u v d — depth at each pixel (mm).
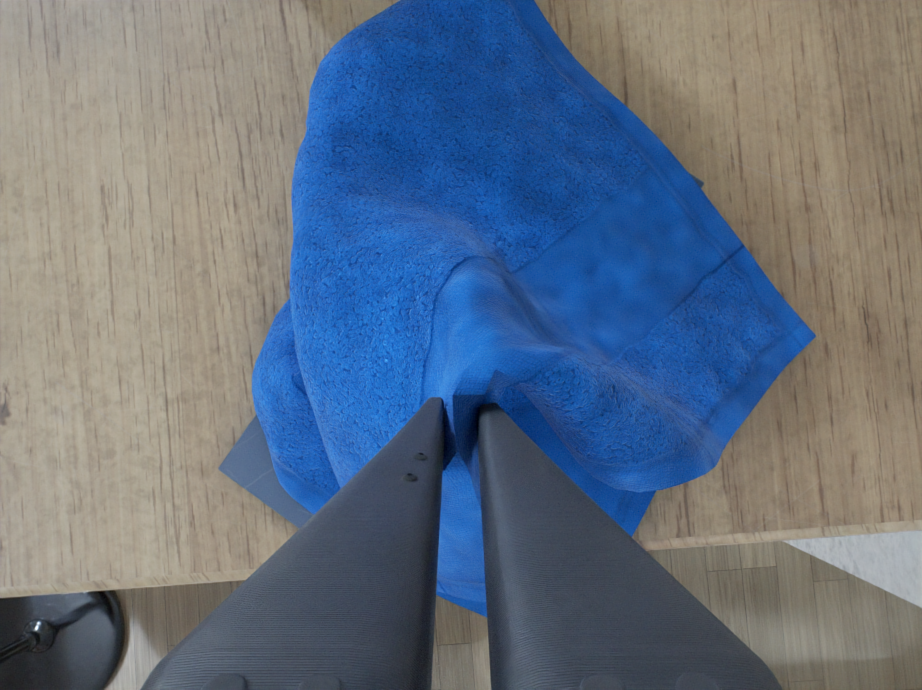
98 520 247
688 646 71
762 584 1354
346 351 184
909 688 1333
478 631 1367
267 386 214
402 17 225
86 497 248
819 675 1340
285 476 231
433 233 188
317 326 188
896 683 1335
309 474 229
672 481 175
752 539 240
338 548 91
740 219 246
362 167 211
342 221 196
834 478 239
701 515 240
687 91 249
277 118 253
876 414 240
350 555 89
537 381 148
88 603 1374
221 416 248
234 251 251
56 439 249
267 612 77
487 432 134
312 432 219
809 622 1346
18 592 248
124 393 249
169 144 254
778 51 248
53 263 253
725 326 231
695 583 1358
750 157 247
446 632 1369
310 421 215
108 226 253
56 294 252
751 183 246
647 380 209
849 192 245
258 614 77
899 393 240
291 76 254
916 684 1333
